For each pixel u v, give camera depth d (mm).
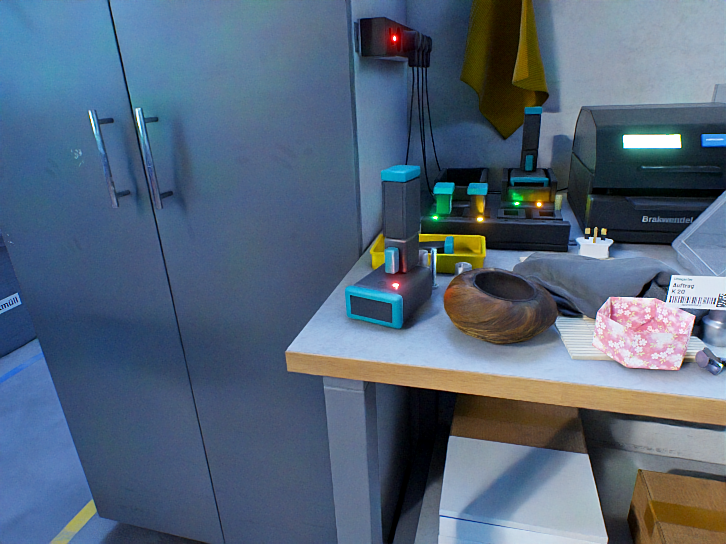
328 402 563
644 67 978
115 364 1086
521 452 1053
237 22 727
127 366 1078
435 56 1074
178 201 876
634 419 1276
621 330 445
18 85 874
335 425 573
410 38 829
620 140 727
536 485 967
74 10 790
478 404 1241
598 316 468
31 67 853
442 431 1375
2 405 1951
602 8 960
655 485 978
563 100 1039
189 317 974
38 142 910
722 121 709
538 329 477
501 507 922
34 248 1017
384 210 557
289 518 1126
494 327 466
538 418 1181
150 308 993
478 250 750
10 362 2262
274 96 755
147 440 1157
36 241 1008
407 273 577
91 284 1012
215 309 949
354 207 789
